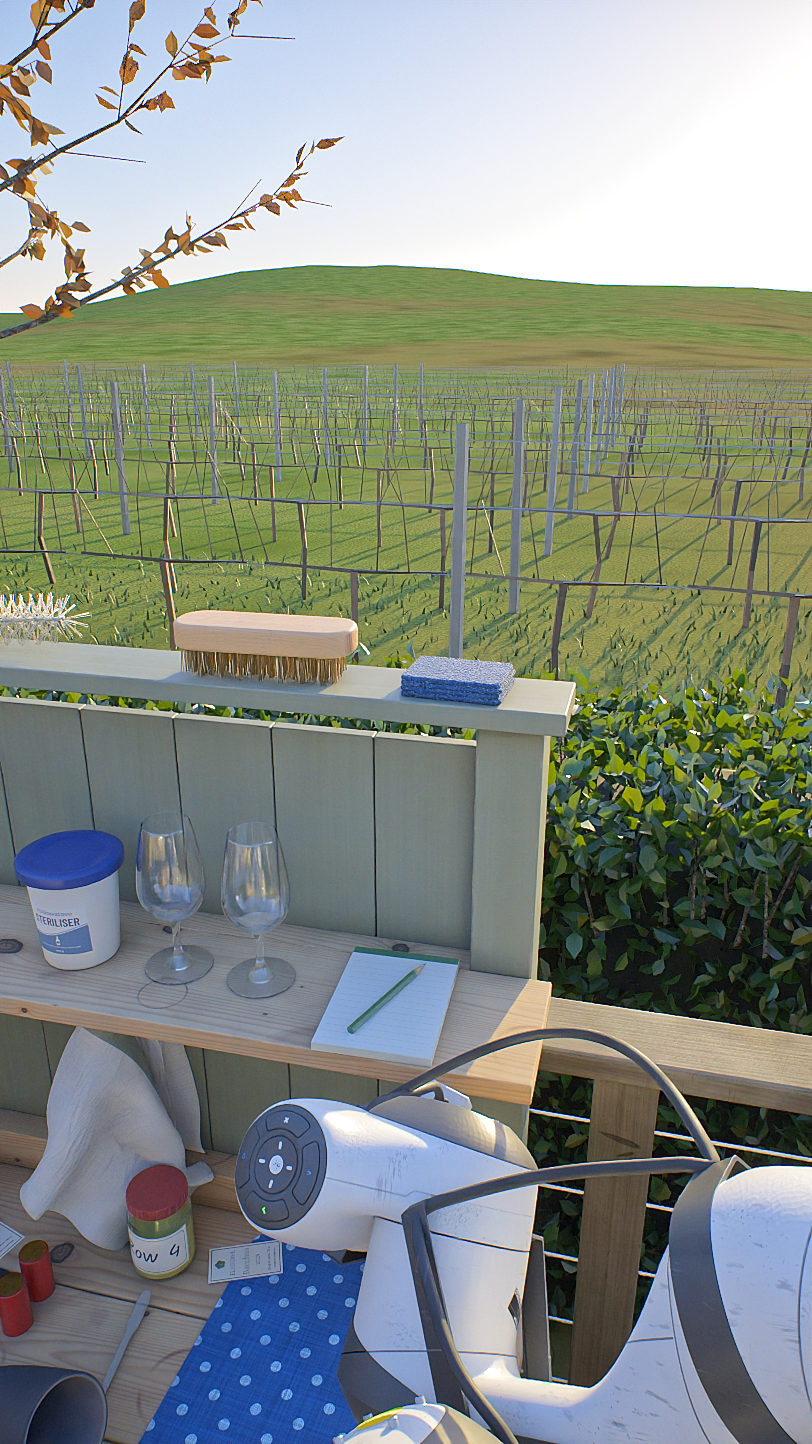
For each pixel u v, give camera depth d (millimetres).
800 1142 1689
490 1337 548
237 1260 1086
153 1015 887
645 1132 1078
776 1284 394
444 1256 555
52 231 3824
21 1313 998
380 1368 539
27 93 2698
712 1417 409
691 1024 1094
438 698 843
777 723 1858
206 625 879
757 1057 1044
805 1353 378
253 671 895
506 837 894
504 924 927
